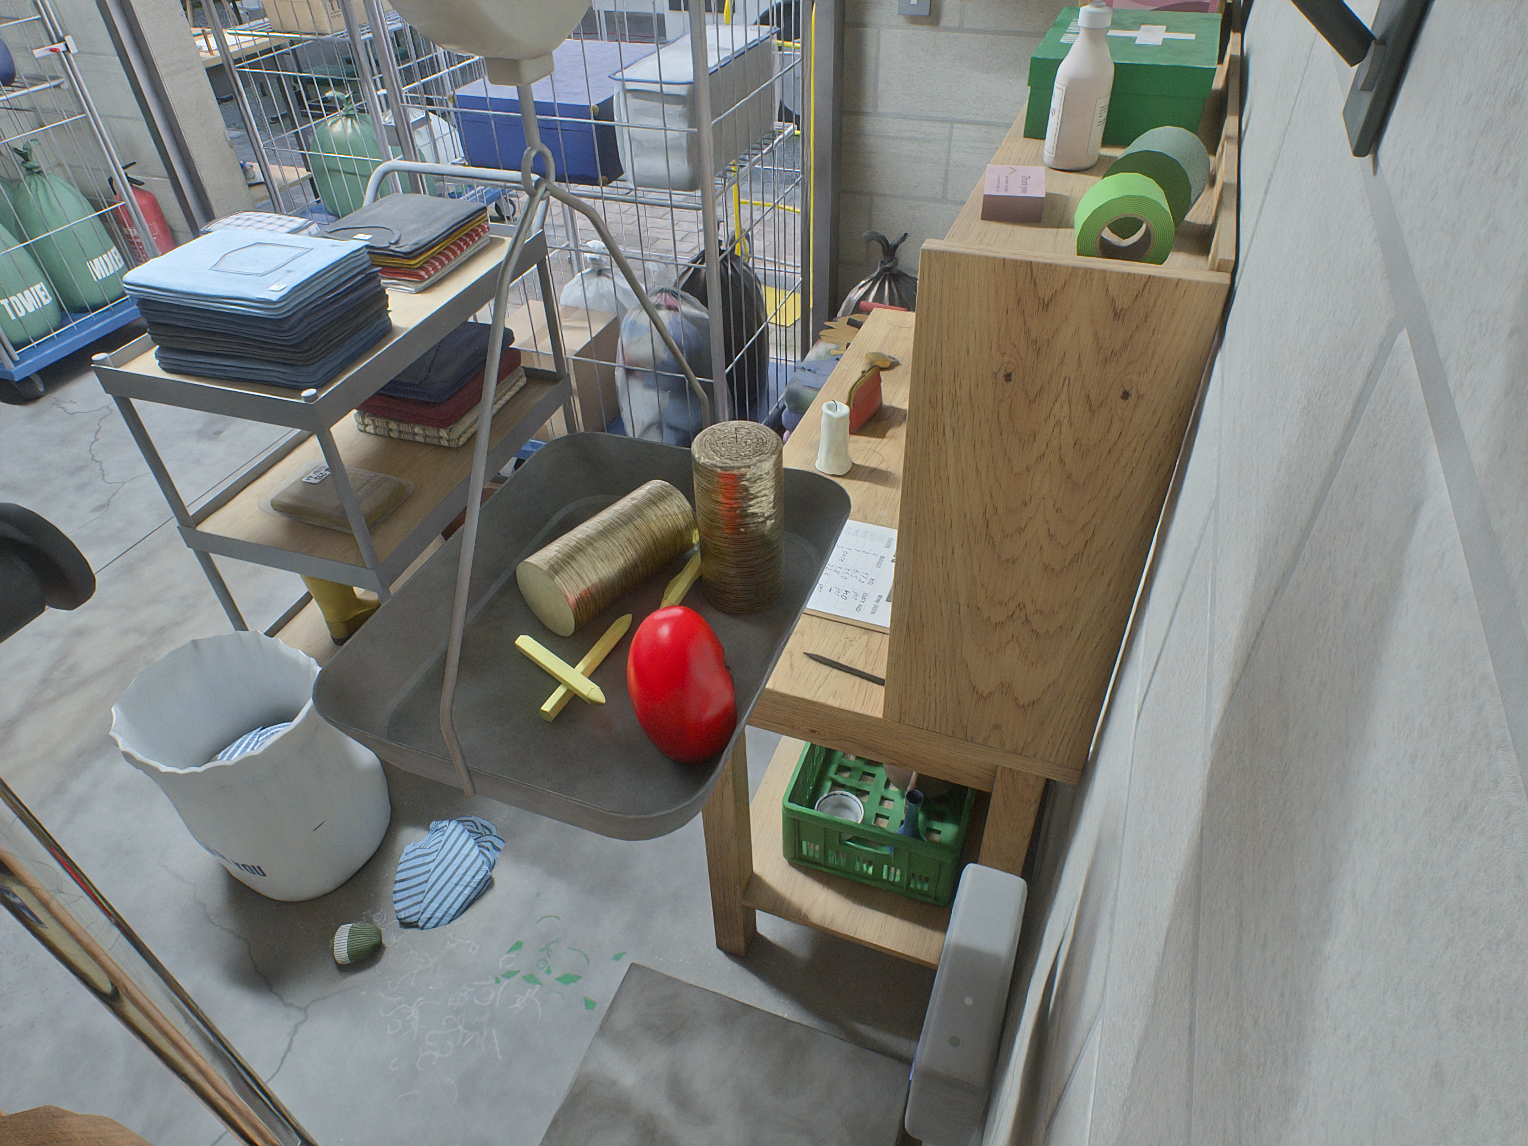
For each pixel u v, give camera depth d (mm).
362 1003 1746
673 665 628
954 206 2852
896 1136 1483
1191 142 848
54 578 285
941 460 921
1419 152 312
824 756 1858
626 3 5628
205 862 1980
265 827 1737
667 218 4655
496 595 824
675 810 579
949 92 2665
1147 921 496
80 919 322
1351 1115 198
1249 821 332
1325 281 415
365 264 1746
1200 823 423
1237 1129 269
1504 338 212
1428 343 266
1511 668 178
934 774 1298
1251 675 379
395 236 1950
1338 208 423
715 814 1520
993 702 1096
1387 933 201
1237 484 523
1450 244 262
